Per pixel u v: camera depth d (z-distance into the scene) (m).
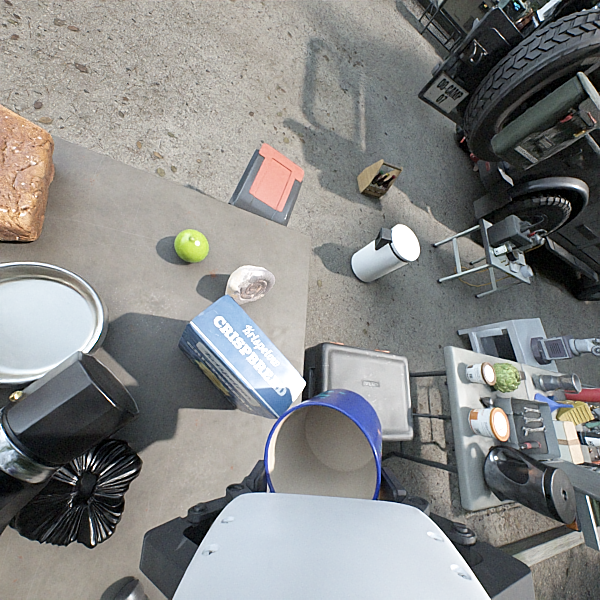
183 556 0.105
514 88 1.500
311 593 0.067
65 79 1.341
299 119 2.149
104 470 0.311
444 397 2.128
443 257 2.689
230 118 1.802
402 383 1.116
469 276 2.848
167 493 0.357
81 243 0.384
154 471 0.357
